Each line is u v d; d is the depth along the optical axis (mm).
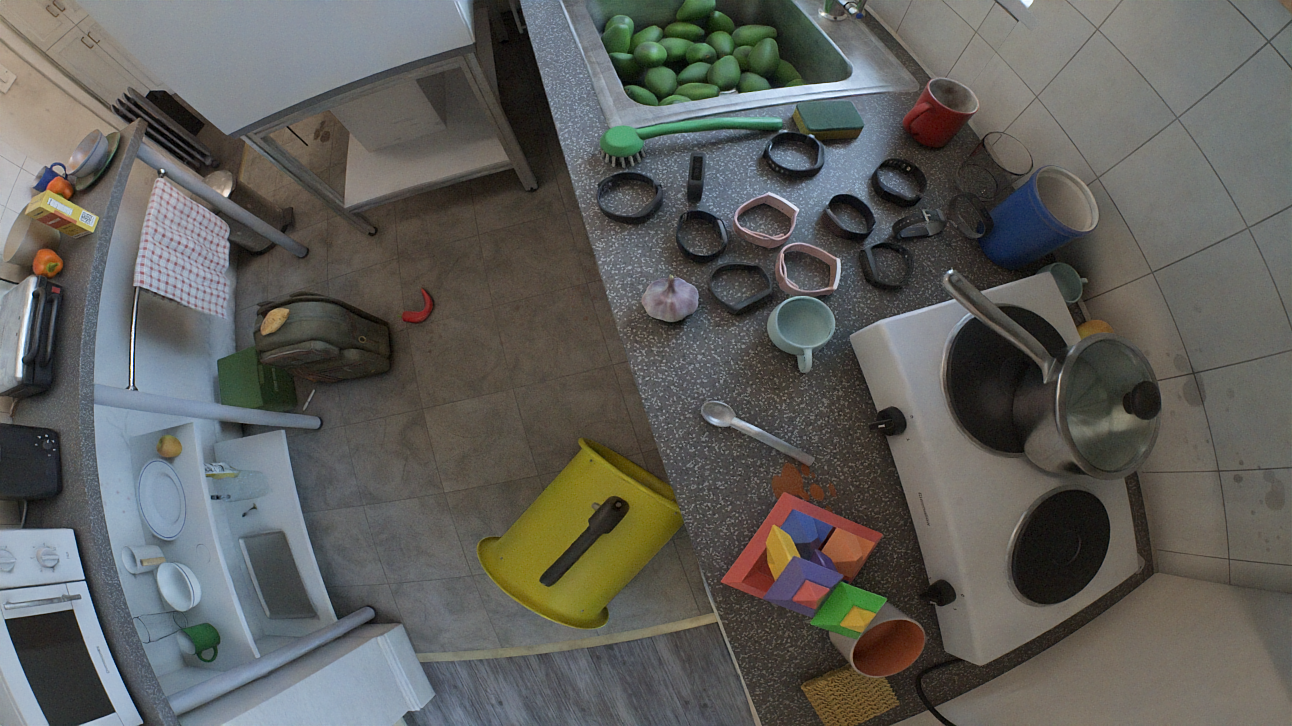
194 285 957
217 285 1058
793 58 819
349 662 864
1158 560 397
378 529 1270
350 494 1305
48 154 657
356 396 1412
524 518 1014
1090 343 353
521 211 1614
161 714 315
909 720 363
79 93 733
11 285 541
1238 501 281
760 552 425
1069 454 325
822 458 486
